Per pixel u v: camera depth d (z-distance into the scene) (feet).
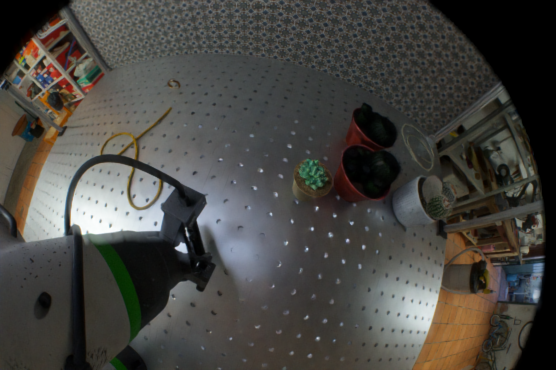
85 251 0.266
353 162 0.954
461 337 3.450
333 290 1.243
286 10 0.769
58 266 0.186
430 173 1.381
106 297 0.262
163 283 0.483
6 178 3.709
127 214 1.344
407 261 1.260
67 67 1.638
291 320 1.219
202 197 0.671
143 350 1.198
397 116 1.481
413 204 1.030
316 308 1.228
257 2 0.713
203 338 1.203
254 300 1.240
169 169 1.364
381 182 0.923
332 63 1.340
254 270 1.265
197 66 1.563
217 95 1.470
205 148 1.384
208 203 1.324
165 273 0.502
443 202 0.747
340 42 0.987
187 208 0.651
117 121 1.467
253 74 1.519
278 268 1.266
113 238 0.388
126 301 0.314
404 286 1.232
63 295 0.171
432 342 3.588
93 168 1.400
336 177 1.241
